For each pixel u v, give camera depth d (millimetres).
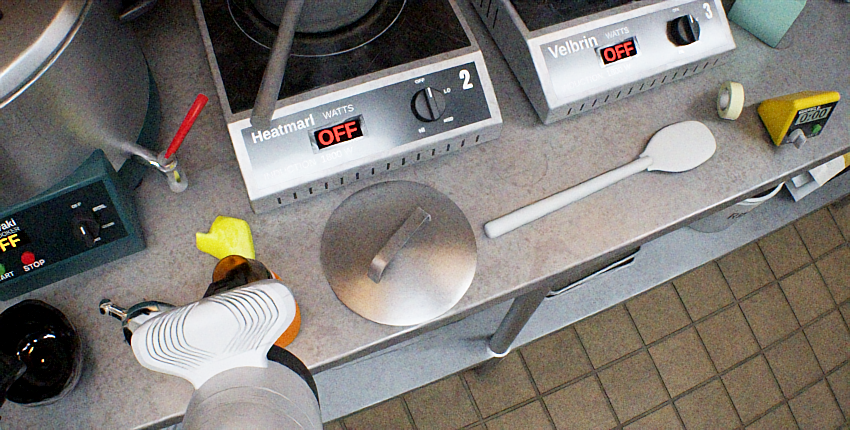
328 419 1460
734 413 1763
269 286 376
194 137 956
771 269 1935
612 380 1779
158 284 871
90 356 826
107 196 780
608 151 995
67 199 760
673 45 994
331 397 1479
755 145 1021
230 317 371
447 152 951
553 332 1579
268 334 376
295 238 910
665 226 956
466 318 1466
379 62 902
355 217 913
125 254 854
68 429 787
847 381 1813
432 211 923
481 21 1068
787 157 1018
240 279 472
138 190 919
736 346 1836
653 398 1766
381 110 899
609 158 990
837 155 1055
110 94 756
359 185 945
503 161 975
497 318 1575
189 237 899
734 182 992
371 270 864
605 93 973
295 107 875
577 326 1831
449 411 1722
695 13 1003
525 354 1792
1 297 808
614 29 970
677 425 1741
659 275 1642
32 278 803
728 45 1020
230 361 373
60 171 742
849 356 1844
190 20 1034
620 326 1838
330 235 905
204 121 967
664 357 1812
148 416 804
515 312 1288
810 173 1686
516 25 950
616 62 970
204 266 885
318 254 904
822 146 1033
